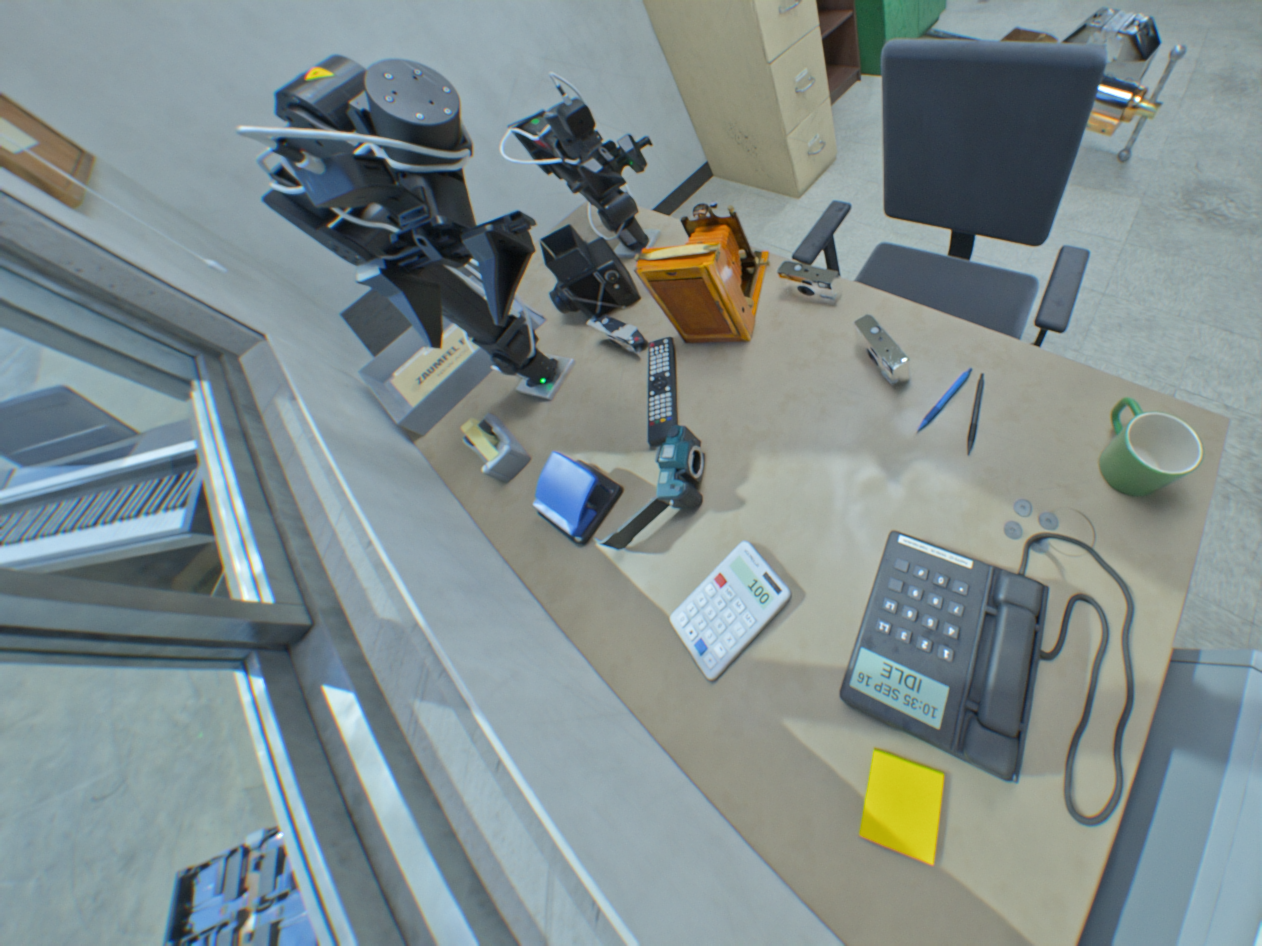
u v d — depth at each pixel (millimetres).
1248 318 1407
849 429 675
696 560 608
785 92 1841
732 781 463
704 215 757
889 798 425
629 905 288
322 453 587
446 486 768
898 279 1185
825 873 408
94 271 597
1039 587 453
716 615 549
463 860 299
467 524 689
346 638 408
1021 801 410
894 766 439
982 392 655
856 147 2412
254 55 1058
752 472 666
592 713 469
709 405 751
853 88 2803
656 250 695
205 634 334
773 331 815
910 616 484
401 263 389
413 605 430
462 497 744
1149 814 426
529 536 678
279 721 331
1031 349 689
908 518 585
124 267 621
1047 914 362
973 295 1105
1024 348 692
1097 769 411
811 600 552
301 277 1307
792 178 2154
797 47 1790
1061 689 453
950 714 431
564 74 1696
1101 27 1594
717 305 726
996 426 631
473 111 1507
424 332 377
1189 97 2111
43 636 258
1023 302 1067
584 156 748
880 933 376
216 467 517
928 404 672
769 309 848
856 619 530
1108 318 1515
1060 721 438
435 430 845
